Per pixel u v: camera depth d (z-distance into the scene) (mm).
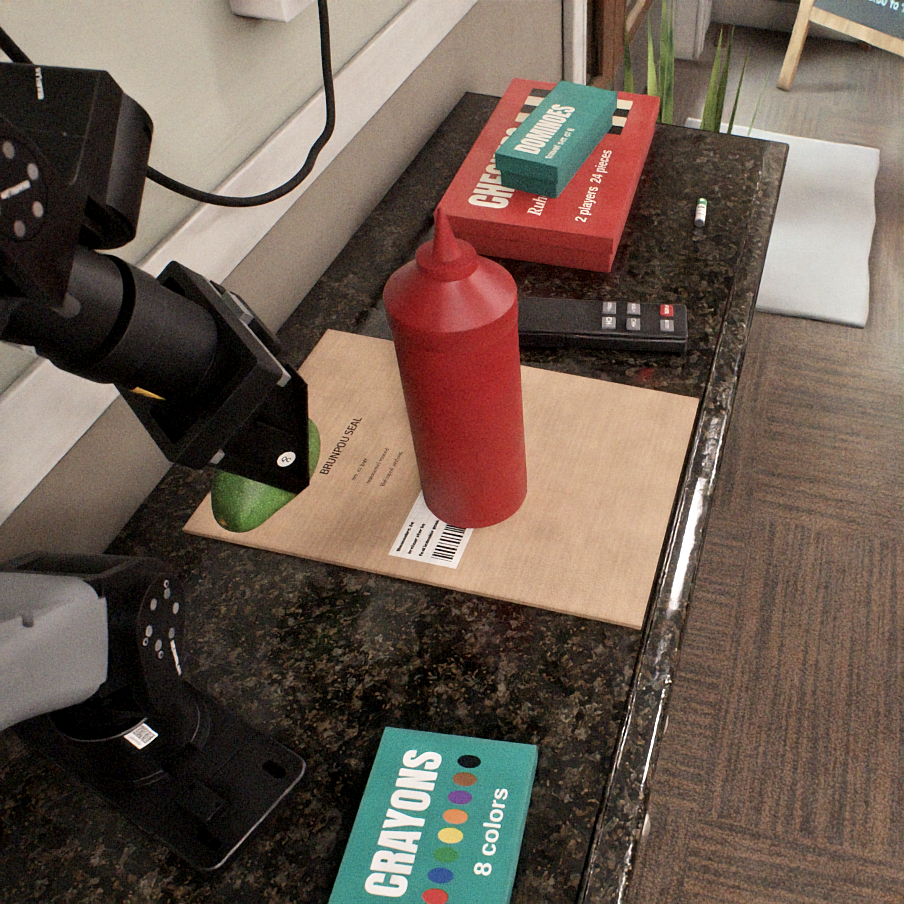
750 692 1484
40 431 540
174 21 593
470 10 1082
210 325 468
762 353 2070
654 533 663
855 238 2395
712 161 1042
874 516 1759
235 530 554
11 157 331
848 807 1364
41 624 388
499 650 594
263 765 523
